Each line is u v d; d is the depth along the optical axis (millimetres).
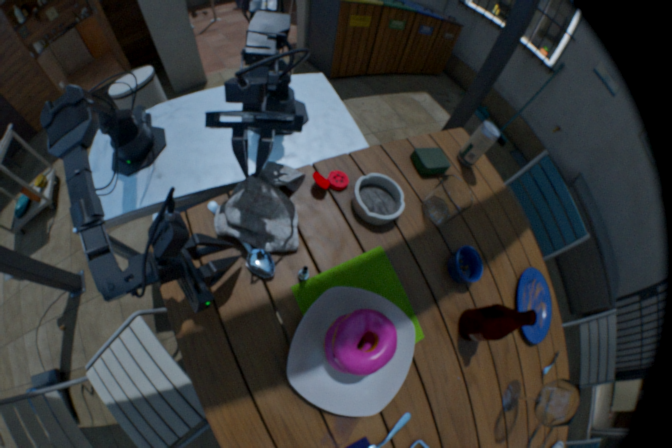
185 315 406
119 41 1563
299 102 630
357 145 581
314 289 409
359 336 303
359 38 1257
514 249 408
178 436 594
